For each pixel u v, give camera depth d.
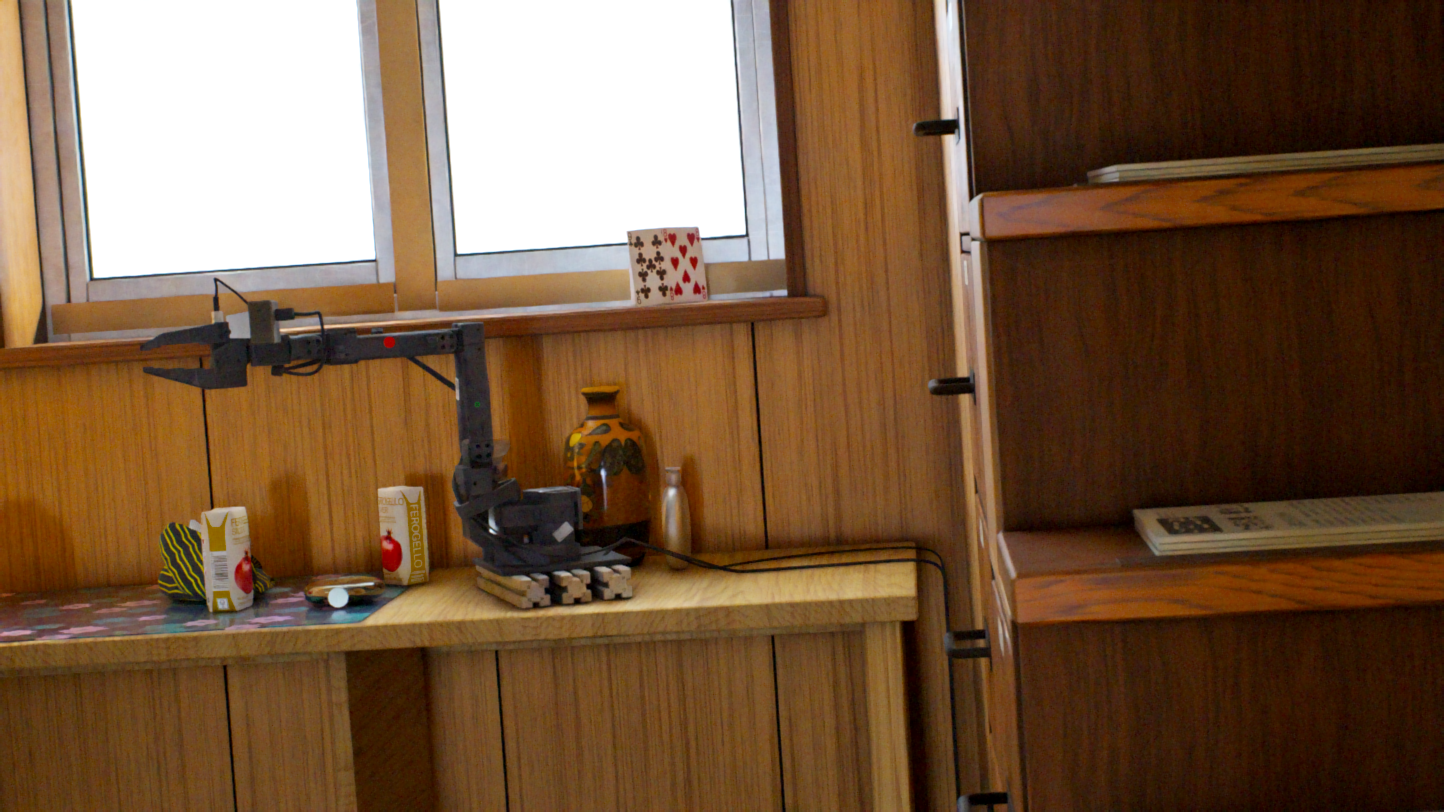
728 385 2.944
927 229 2.916
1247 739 1.500
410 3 3.082
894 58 2.906
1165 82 1.851
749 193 3.089
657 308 2.915
